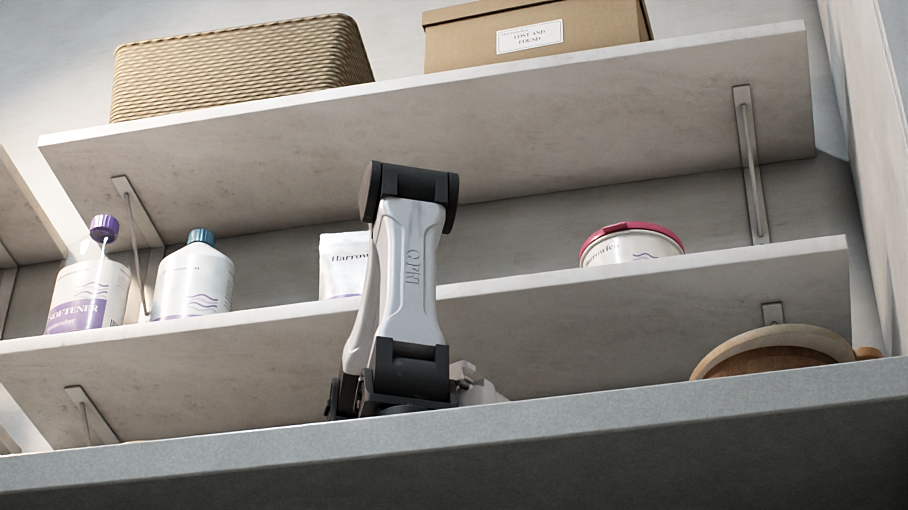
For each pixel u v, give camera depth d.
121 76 2.181
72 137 2.100
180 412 1.959
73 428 1.995
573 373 1.876
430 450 1.167
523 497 1.217
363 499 1.224
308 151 2.106
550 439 1.151
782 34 1.922
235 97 2.112
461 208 2.184
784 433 1.140
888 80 1.434
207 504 1.236
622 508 1.228
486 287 1.764
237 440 1.212
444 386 1.354
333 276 1.975
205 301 1.996
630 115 2.041
